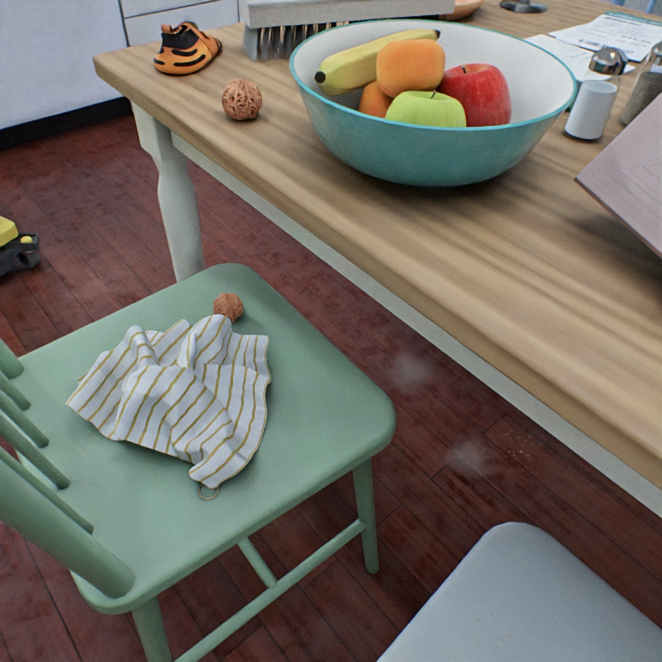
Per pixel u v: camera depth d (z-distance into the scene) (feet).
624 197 1.366
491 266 1.416
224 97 1.907
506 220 1.566
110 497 1.988
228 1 7.222
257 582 3.208
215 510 1.964
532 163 1.803
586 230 1.541
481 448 3.891
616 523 3.523
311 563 2.688
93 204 5.915
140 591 1.771
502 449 3.890
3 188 6.089
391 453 3.843
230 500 1.992
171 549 1.862
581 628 1.722
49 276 5.068
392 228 1.523
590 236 1.521
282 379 2.395
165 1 6.707
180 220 2.842
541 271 1.407
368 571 3.250
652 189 1.324
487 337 1.256
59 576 3.202
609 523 3.522
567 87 1.596
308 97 1.510
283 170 1.728
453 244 1.478
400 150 1.432
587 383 1.149
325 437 2.192
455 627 1.714
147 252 5.357
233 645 2.974
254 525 1.961
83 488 2.010
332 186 1.669
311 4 2.286
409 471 3.747
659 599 3.202
